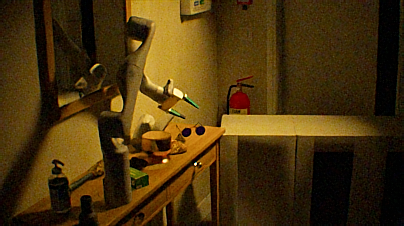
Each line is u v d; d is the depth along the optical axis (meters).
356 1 3.184
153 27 2.073
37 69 1.932
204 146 2.519
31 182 1.948
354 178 2.749
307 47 3.379
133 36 2.070
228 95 3.485
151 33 2.058
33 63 1.908
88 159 2.290
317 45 3.351
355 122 2.894
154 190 2.088
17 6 1.795
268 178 2.787
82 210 1.763
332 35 3.298
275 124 2.884
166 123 2.532
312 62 3.392
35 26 1.897
